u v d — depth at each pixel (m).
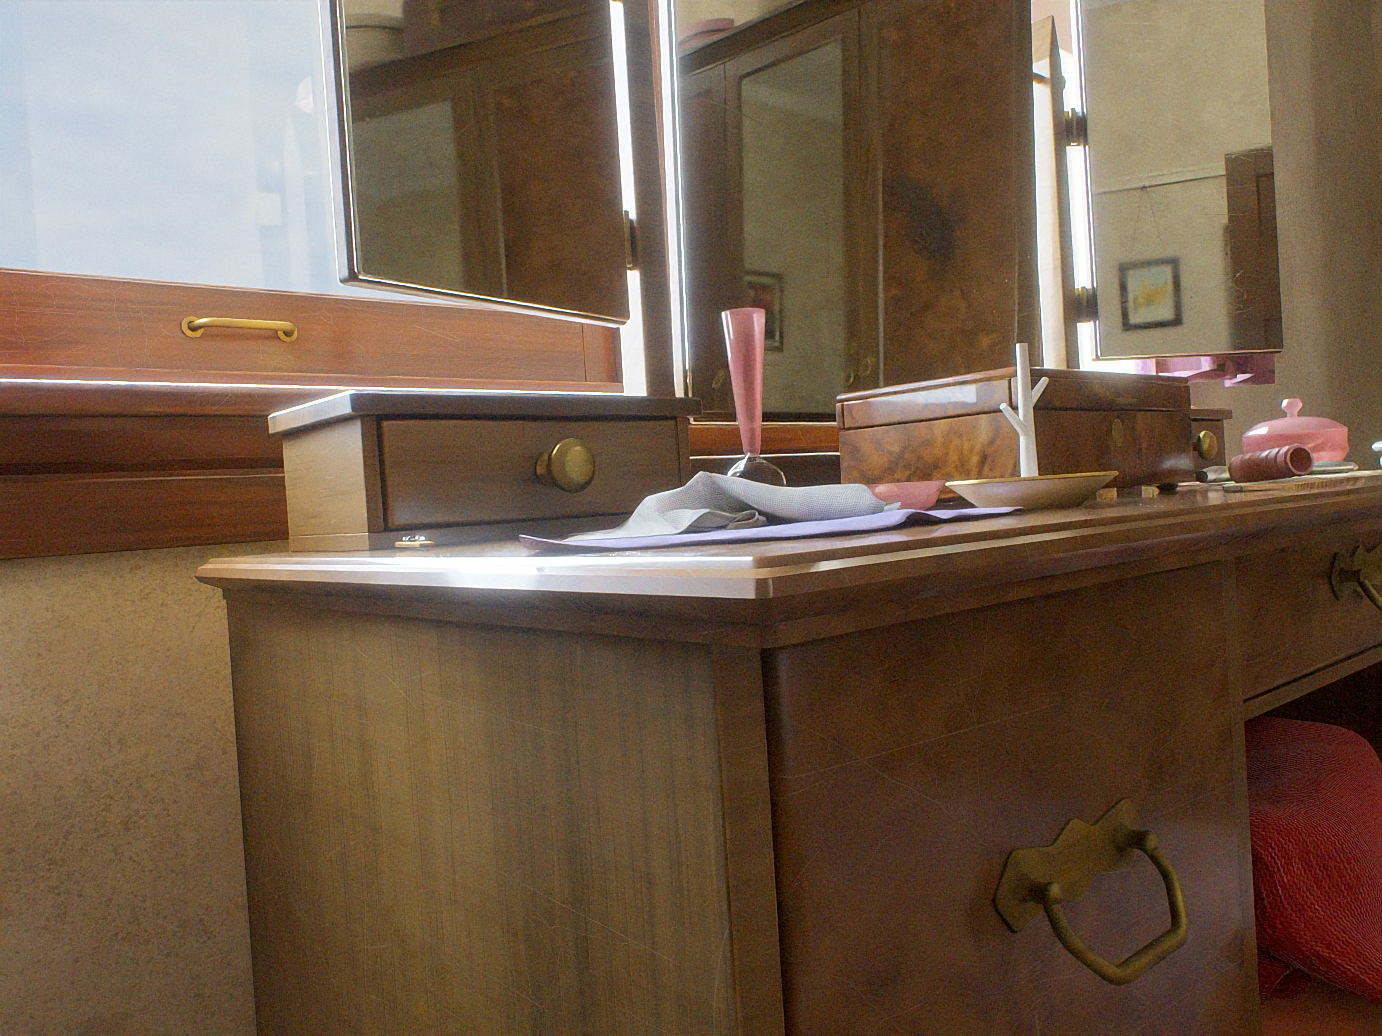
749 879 0.314
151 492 0.702
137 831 0.706
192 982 0.725
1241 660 0.582
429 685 0.447
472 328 1.064
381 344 1.000
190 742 0.729
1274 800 0.651
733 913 0.310
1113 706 0.449
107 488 0.685
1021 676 0.404
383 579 0.436
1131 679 0.460
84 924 0.684
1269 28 2.021
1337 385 2.201
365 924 0.514
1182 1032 0.481
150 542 0.701
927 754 0.365
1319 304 2.148
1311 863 0.596
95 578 0.694
